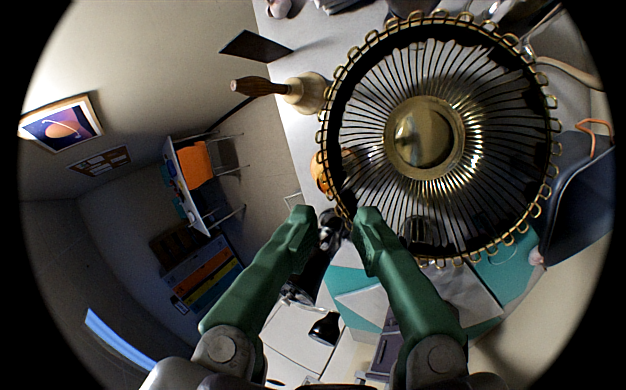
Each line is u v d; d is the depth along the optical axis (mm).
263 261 67
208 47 465
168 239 2353
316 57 231
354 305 424
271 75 283
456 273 226
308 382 311
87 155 456
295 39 231
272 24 234
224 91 997
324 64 231
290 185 1624
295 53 243
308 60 239
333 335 100
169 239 2372
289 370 529
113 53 162
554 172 50
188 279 2242
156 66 380
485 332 220
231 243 3308
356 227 100
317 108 260
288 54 250
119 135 638
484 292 196
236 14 351
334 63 223
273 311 1002
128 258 1507
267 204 1943
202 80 708
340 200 173
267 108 1405
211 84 806
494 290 190
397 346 230
